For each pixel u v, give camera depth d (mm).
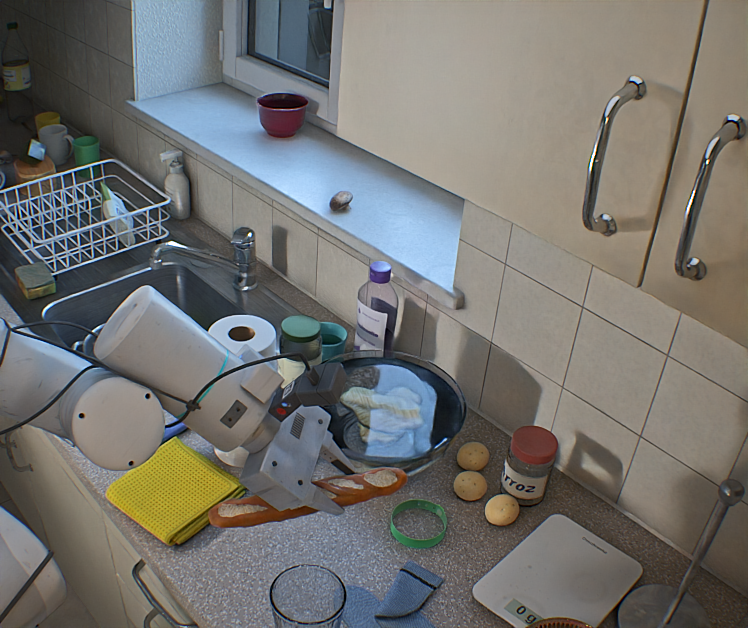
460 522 1231
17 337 892
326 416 1016
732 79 584
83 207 1942
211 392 883
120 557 1402
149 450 854
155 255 1522
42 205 1896
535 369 1315
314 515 1222
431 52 807
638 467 1216
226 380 893
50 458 1551
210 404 885
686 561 1182
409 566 1149
